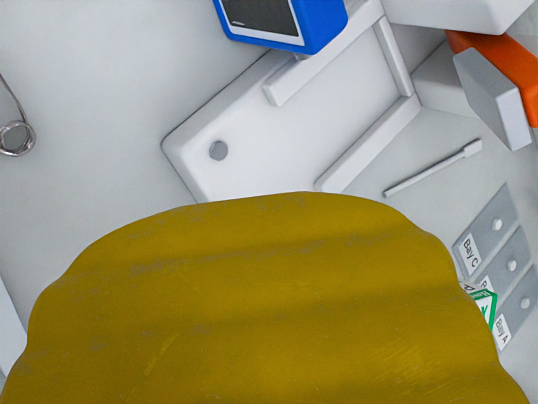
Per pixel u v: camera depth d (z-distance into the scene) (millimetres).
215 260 163
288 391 126
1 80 361
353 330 138
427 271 154
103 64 404
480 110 435
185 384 128
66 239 409
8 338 380
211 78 453
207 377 129
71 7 386
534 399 820
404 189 598
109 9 400
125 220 431
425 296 147
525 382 798
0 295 375
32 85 380
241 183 446
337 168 488
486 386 123
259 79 447
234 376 129
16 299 396
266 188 460
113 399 126
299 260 160
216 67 454
